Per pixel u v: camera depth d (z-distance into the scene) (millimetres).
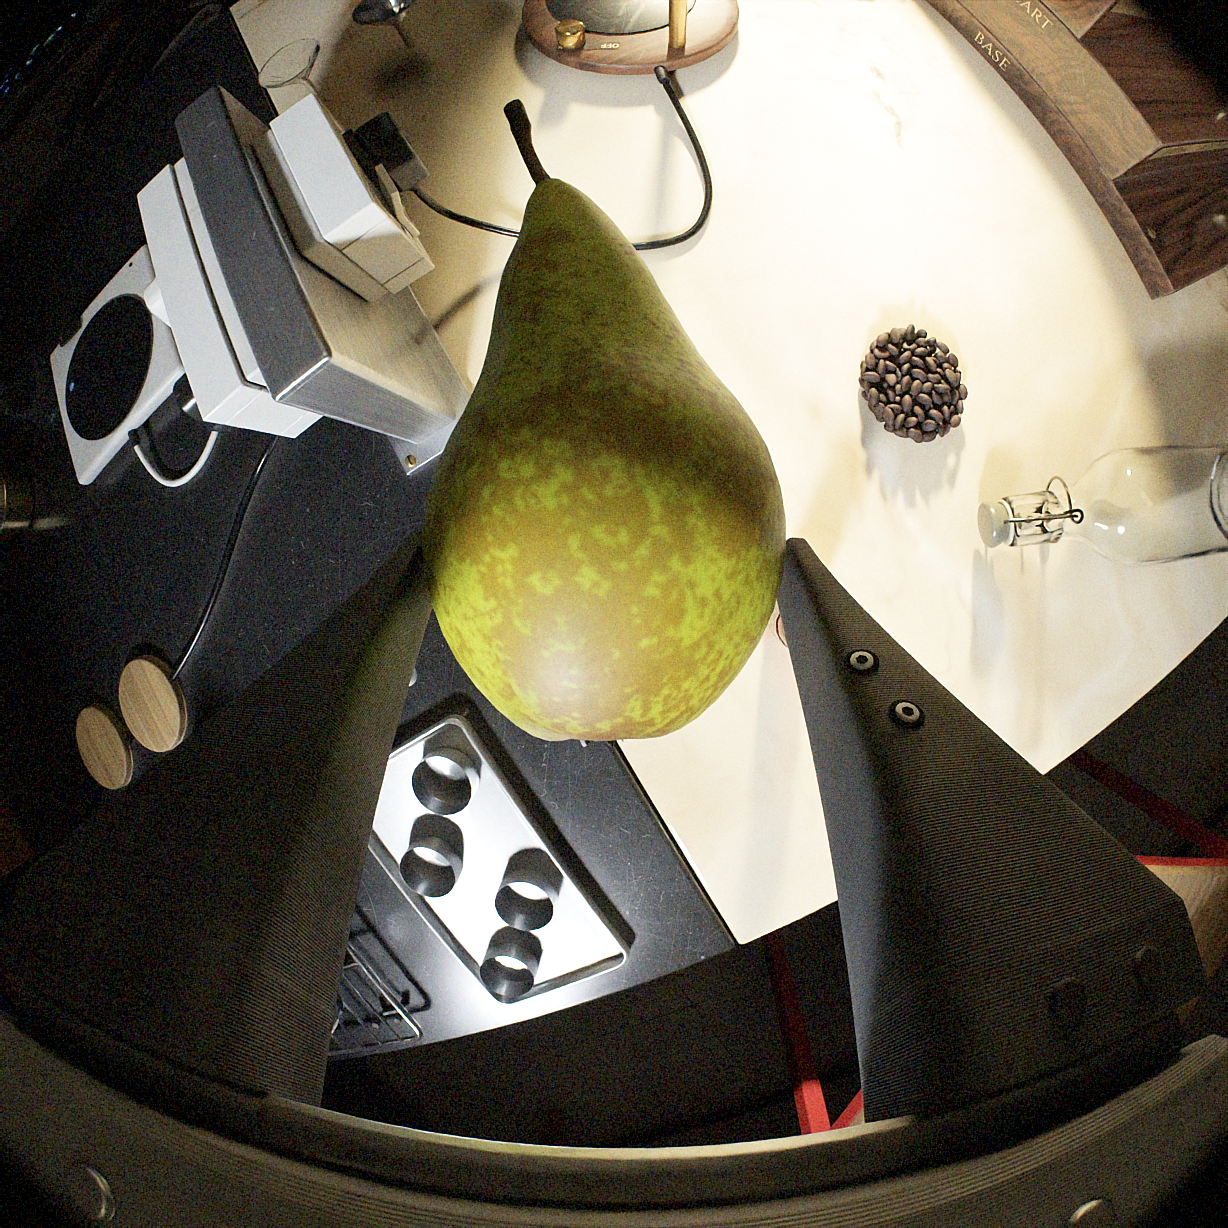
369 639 77
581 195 94
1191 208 232
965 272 297
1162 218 241
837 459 323
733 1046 1432
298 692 68
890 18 262
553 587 72
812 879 361
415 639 94
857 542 329
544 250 87
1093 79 184
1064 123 242
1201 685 1180
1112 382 297
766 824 357
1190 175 225
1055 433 307
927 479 320
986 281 296
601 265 87
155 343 319
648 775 358
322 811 60
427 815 368
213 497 353
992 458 314
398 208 213
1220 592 307
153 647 374
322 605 357
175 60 295
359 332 227
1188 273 246
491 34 289
